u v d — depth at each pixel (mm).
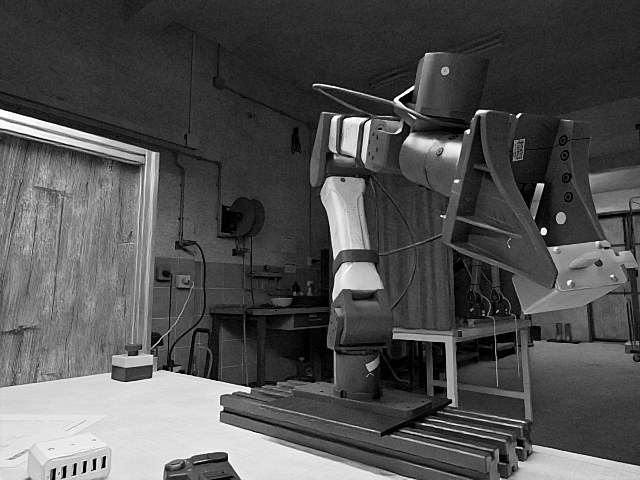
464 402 3862
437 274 2402
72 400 813
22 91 2402
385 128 462
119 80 2872
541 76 4078
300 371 3775
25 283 975
